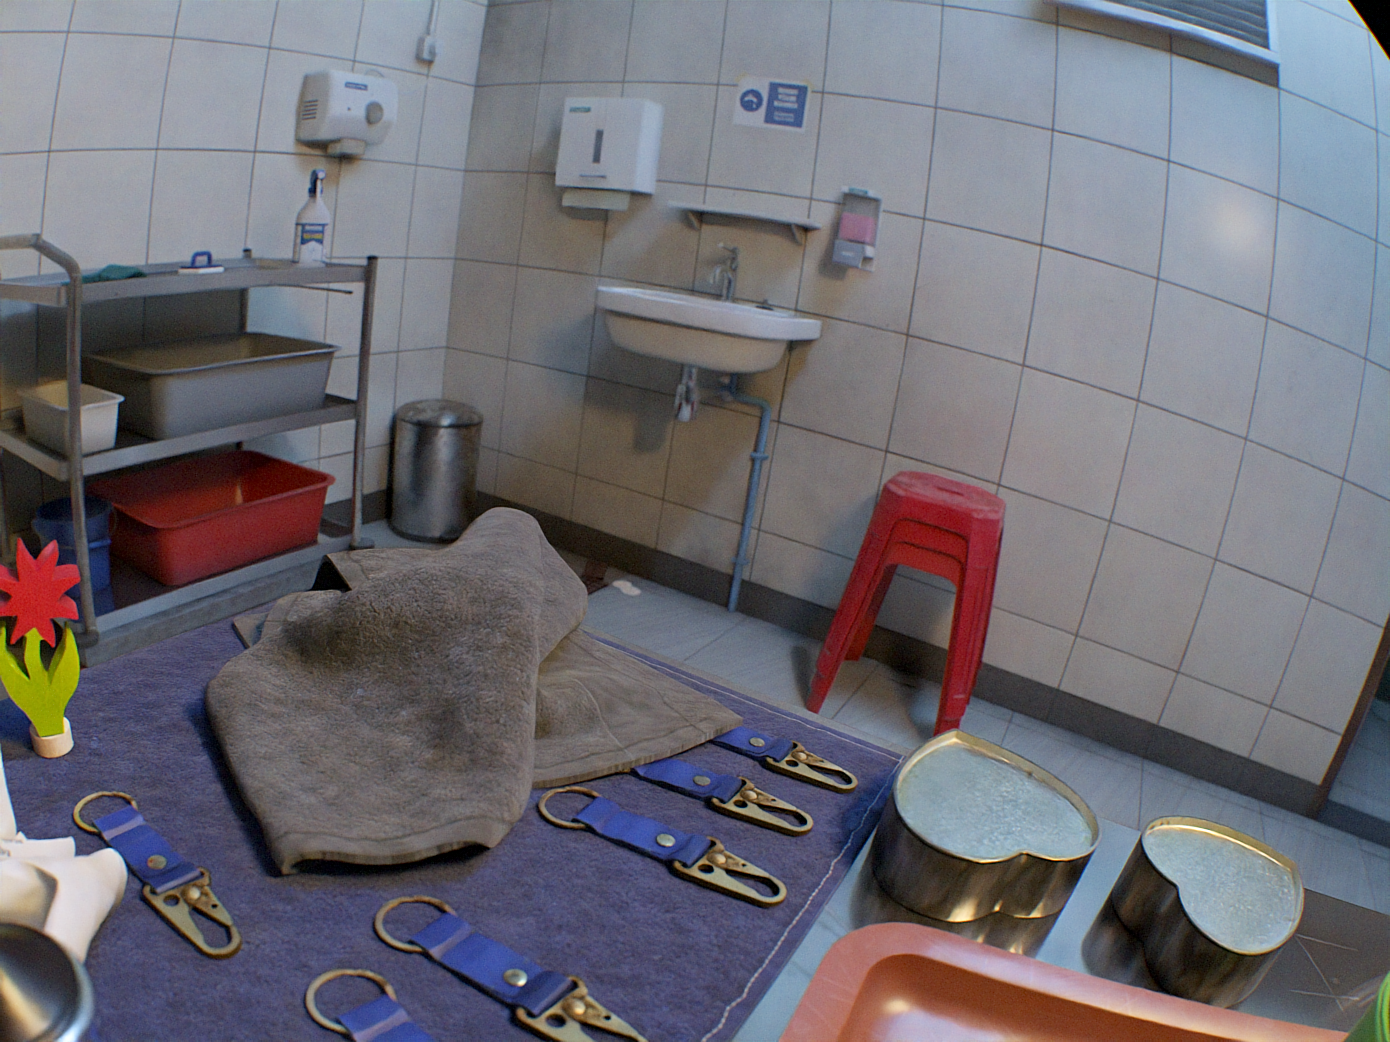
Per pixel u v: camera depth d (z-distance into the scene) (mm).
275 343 2008
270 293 2202
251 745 333
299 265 1756
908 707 2042
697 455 2429
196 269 1758
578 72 2305
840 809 367
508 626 368
